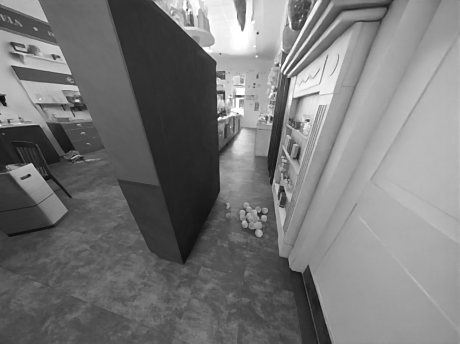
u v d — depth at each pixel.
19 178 1.244
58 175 2.523
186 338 0.801
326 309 0.760
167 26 0.681
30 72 2.837
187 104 0.943
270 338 0.808
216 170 1.835
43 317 0.867
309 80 0.974
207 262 1.188
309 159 0.817
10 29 2.590
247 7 3.259
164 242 1.052
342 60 0.567
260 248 1.314
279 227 1.428
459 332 0.295
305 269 1.055
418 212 0.393
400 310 0.407
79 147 3.411
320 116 0.729
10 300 0.937
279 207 1.550
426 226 0.367
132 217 1.636
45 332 0.811
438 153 0.361
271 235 1.448
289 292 1.009
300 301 0.961
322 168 0.795
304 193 0.898
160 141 0.722
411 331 0.376
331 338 0.685
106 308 0.911
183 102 0.893
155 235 1.034
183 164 0.978
